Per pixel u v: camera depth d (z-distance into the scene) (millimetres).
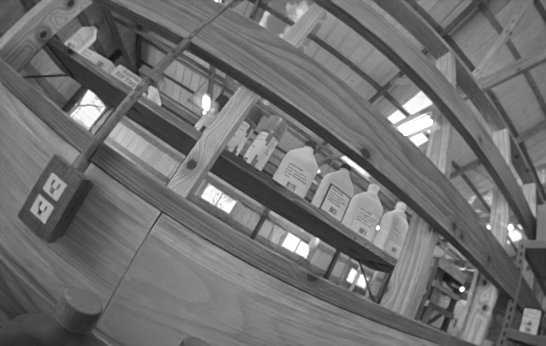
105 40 3350
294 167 630
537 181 2648
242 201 5448
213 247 334
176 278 309
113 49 3710
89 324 130
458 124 586
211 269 326
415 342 402
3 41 280
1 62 261
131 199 313
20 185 258
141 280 293
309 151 661
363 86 3318
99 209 295
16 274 214
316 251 5784
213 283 323
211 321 308
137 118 585
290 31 478
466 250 474
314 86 413
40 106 282
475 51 2091
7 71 265
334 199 621
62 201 242
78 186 253
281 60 405
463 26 1958
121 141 4965
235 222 5302
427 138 3408
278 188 488
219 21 387
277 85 390
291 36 475
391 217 678
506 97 2214
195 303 308
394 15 784
